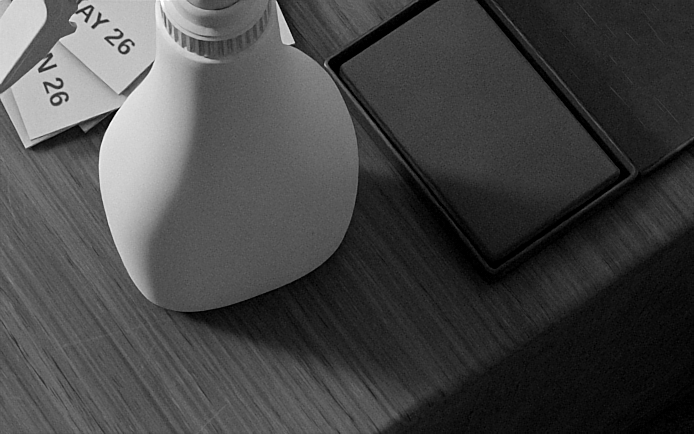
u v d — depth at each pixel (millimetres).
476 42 829
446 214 801
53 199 834
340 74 835
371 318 804
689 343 1247
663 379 1329
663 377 1319
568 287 802
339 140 708
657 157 816
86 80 842
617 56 833
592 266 805
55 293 819
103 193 740
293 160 692
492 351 796
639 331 1060
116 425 797
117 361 807
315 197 722
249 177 689
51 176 838
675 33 835
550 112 815
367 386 794
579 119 822
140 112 684
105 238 826
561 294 802
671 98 825
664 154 816
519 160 809
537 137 812
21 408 803
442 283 807
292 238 749
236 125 655
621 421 1390
